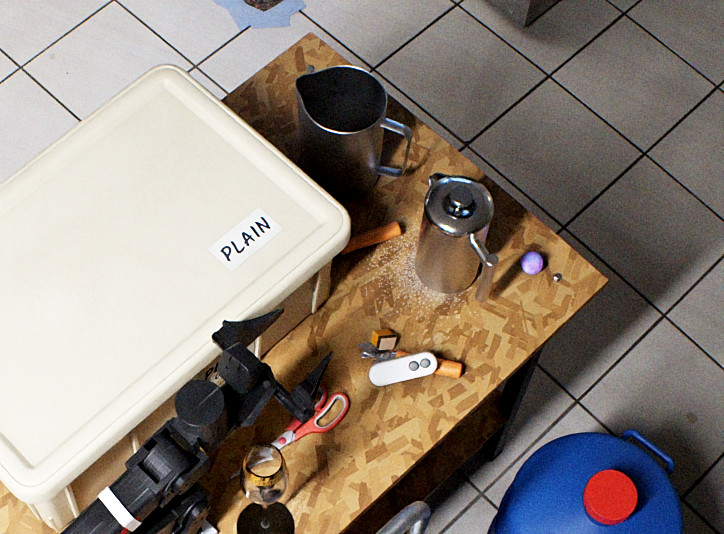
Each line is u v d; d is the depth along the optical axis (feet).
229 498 6.436
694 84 9.960
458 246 6.290
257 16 10.351
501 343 6.648
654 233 9.502
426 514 5.732
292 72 7.293
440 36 10.212
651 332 9.226
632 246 9.471
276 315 5.742
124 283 6.061
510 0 9.925
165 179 6.245
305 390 5.530
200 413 5.347
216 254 6.085
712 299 9.292
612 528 7.241
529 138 9.837
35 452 5.794
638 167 9.707
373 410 6.556
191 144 6.308
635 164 9.718
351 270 6.834
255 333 5.759
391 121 6.476
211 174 6.242
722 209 9.549
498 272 6.789
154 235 6.141
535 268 6.684
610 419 9.011
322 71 6.548
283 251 6.076
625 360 9.160
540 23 10.221
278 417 6.569
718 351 9.147
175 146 6.308
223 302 6.000
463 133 9.876
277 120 7.183
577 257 6.798
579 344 9.217
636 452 7.496
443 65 10.109
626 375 9.119
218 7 10.414
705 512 8.740
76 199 6.233
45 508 6.090
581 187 9.666
